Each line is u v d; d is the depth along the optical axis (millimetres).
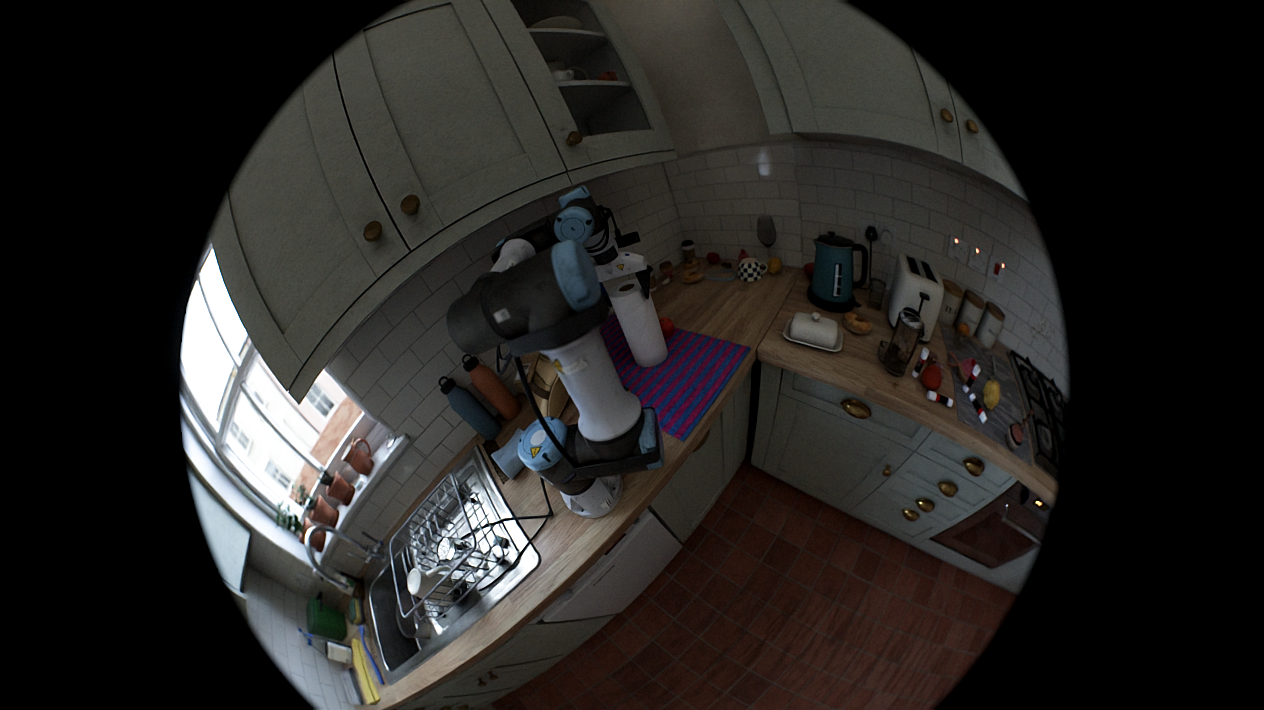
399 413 571
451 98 169
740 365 603
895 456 449
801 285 751
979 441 159
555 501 513
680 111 615
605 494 442
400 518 613
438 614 333
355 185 147
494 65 161
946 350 325
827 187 512
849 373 457
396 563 496
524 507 524
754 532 1022
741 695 453
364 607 339
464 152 257
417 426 624
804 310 657
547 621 473
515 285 207
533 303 213
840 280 534
